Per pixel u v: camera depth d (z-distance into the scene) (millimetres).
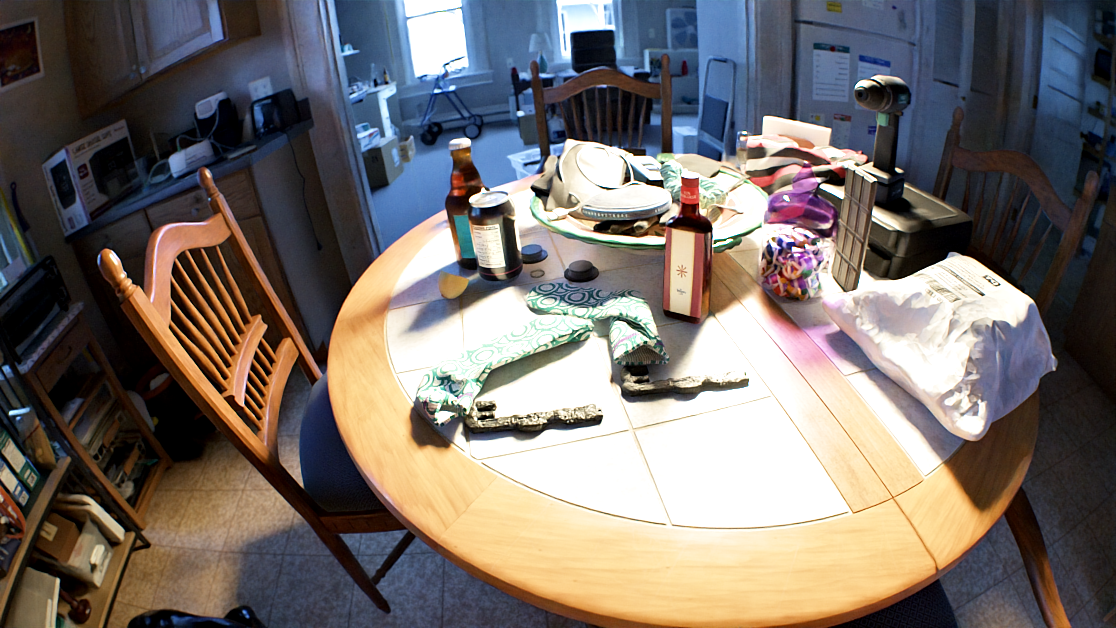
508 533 373
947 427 368
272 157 1468
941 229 594
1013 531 363
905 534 318
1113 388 1149
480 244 650
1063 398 1259
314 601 1049
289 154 1603
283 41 1518
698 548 346
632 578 332
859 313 493
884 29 1641
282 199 1555
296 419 1622
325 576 1113
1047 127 1767
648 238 626
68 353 946
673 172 752
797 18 1666
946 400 372
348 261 2171
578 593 327
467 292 683
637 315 555
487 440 457
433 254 799
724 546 344
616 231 642
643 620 307
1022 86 1661
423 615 1031
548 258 744
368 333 623
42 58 846
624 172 768
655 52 5086
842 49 1719
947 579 896
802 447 411
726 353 529
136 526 1194
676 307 573
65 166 1064
